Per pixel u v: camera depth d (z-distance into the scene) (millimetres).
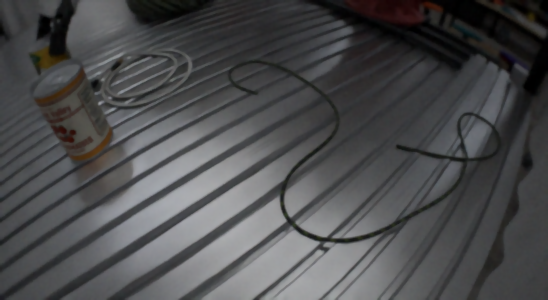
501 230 1105
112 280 206
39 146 317
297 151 310
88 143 284
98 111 289
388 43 508
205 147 314
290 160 301
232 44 490
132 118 359
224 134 328
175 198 268
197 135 327
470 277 202
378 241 241
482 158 297
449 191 265
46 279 196
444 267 213
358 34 527
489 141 324
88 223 243
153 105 372
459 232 236
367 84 401
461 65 442
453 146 333
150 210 257
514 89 432
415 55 480
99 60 475
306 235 240
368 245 234
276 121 343
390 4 521
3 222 230
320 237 237
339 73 419
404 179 283
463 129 354
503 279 162
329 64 437
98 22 644
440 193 269
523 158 1436
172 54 467
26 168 289
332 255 229
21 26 769
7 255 203
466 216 247
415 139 324
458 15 3291
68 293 201
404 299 198
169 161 309
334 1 599
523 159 1430
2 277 184
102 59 477
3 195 256
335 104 366
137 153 313
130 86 403
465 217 247
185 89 395
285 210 256
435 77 428
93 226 241
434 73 460
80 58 492
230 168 294
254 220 253
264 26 541
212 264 224
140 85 412
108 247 228
